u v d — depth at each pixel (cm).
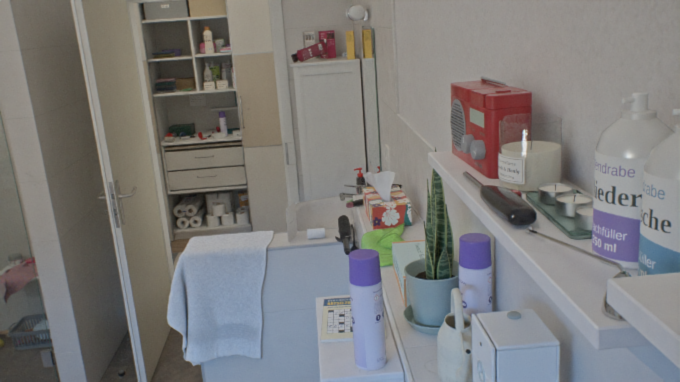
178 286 212.8
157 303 376.9
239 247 212.4
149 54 544.5
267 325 220.1
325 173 366.0
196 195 604.4
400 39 213.6
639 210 53.2
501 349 79.4
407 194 220.1
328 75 351.4
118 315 393.1
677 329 35.0
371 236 182.0
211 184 565.4
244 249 211.6
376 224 188.4
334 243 213.7
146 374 339.9
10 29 285.8
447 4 142.5
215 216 575.8
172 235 568.5
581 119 77.9
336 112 357.1
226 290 214.7
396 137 235.8
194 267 211.2
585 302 49.7
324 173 365.9
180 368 359.0
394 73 227.2
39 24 312.1
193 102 593.3
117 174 318.4
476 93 88.3
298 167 405.5
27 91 293.3
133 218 340.6
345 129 359.9
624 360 70.0
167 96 590.5
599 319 47.0
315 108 355.8
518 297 105.4
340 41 386.5
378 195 198.7
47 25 321.8
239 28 521.5
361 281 111.4
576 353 83.1
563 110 83.1
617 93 68.5
